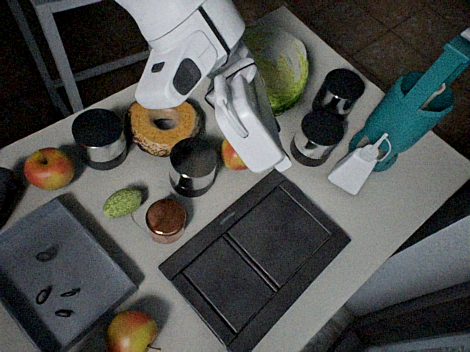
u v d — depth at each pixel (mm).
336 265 590
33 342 463
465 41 469
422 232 795
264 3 2208
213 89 425
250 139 355
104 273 532
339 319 1084
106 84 1796
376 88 773
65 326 498
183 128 621
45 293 512
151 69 372
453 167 707
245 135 349
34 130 1634
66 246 542
